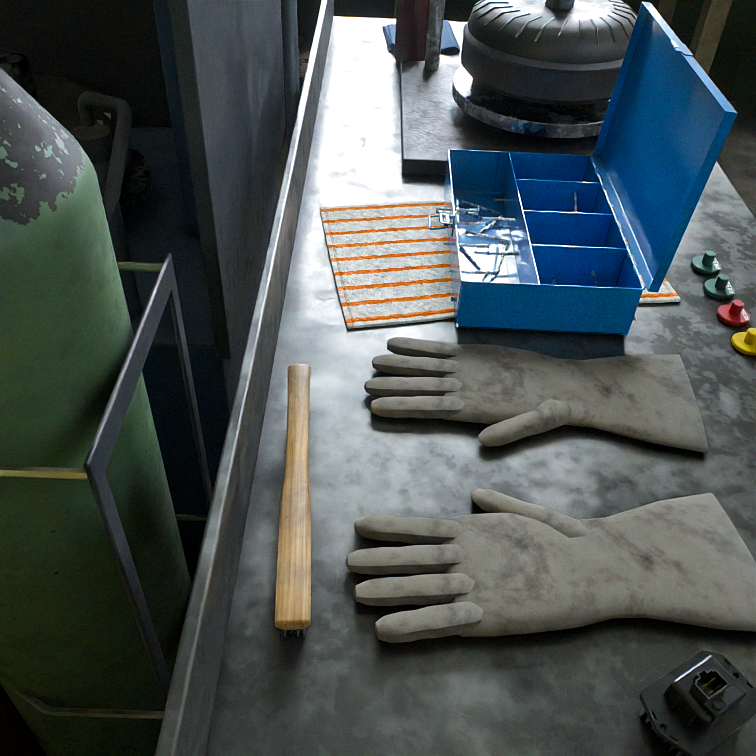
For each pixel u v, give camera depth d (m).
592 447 0.767
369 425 0.779
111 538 0.563
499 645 0.605
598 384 0.816
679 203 0.818
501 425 0.766
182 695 0.465
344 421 0.782
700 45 2.849
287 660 0.589
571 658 0.599
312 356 0.856
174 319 0.726
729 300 0.964
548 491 0.723
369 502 0.706
